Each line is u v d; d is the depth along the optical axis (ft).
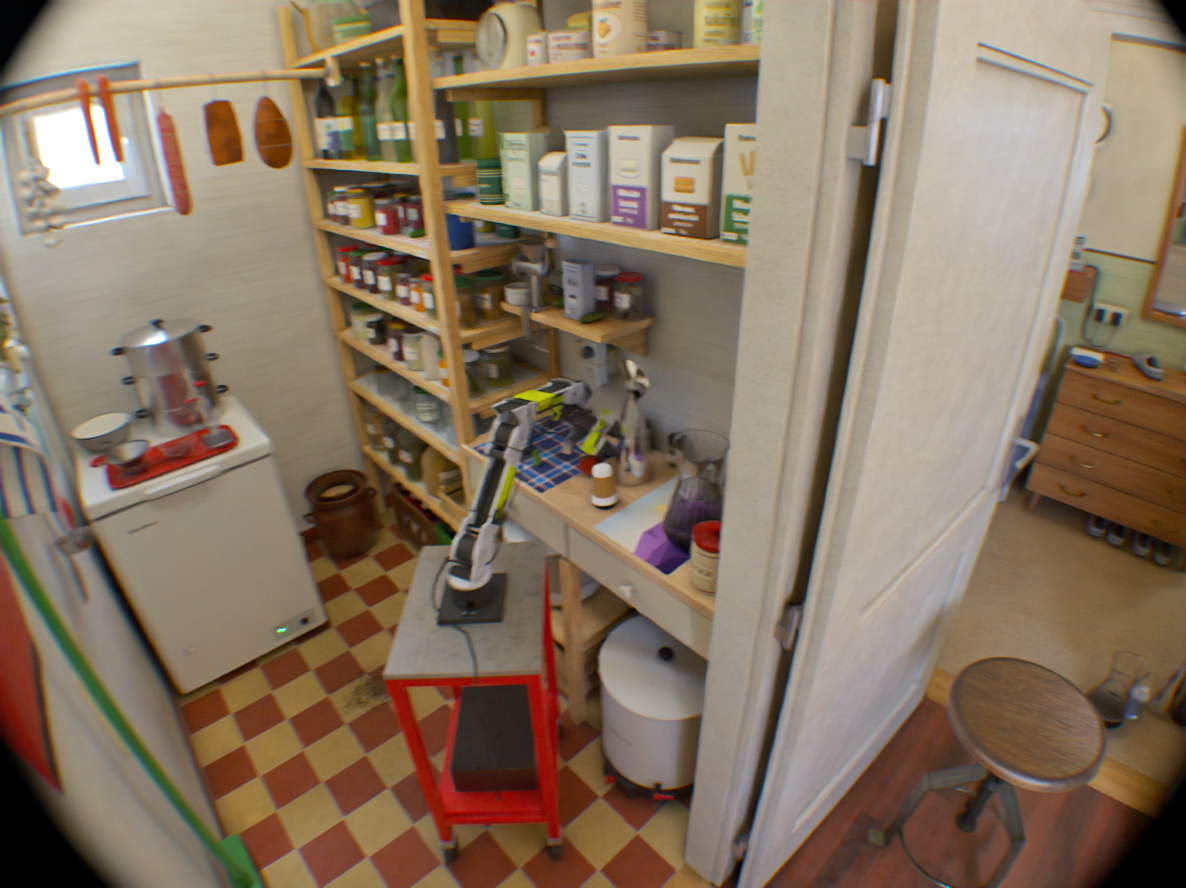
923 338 2.563
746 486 2.994
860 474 2.627
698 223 3.378
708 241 3.371
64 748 2.149
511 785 4.825
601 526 4.734
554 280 5.808
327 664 6.900
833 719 4.102
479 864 4.906
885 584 3.694
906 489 3.297
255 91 6.568
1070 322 8.793
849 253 2.433
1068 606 7.347
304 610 7.107
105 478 5.491
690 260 4.746
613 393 5.994
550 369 6.544
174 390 6.064
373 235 6.362
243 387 7.598
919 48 1.896
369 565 8.499
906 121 2.017
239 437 6.223
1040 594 7.588
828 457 3.030
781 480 2.857
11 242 5.318
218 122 5.219
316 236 7.579
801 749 3.633
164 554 5.736
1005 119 2.575
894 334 2.342
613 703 5.086
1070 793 5.095
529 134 4.248
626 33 3.320
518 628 4.160
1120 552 8.205
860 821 5.139
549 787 4.480
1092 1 3.409
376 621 7.536
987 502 4.742
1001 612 7.358
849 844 4.955
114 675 3.921
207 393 6.384
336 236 7.838
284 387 7.987
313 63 6.206
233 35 6.188
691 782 5.345
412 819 5.262
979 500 4.553
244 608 6.540
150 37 5.616
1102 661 6.490
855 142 2.121
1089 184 7.929
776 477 2.837
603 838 5.122
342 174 7.623
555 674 5.640
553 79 4.014
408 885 4.717
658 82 4.398
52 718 2.192
